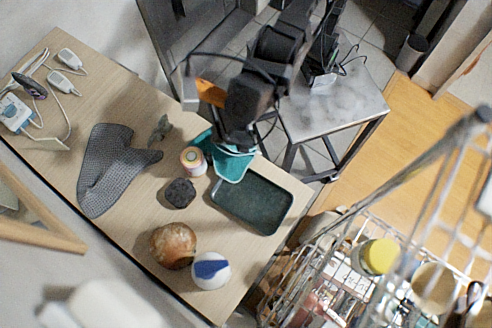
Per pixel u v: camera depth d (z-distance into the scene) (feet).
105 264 1.706
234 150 2.289
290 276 4.646
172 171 2.442
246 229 2.269
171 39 5.802
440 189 5.449
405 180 1.348
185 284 2.154
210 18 6.456
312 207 5.432
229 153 2.303
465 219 5.237
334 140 5.856
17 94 2.770
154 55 4.877
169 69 6.313
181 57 6.422
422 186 5.484
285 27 1.578
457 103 6.045
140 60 4.667
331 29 2.656
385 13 6.921
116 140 2.436
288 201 2.313
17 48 2.903
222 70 6.484
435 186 0.912
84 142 2.560
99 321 0.744
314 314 1.769
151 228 2.297
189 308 2.190
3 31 2.672
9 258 0.915
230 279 2.156
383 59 6.459
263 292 4.991
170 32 5.655
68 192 2.416
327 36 2.690
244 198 2.334
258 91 1.511
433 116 5.958
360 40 6.657
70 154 2.528
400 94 6.151
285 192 2.321
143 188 2.404
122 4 3.740
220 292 2.128
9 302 0.707
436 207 0.803
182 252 2.068
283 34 1.584
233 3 6.850
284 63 1.595
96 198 2.377
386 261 1.552
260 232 2.220
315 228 4.718
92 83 2.761
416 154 5.699
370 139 5.836
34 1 2.765
